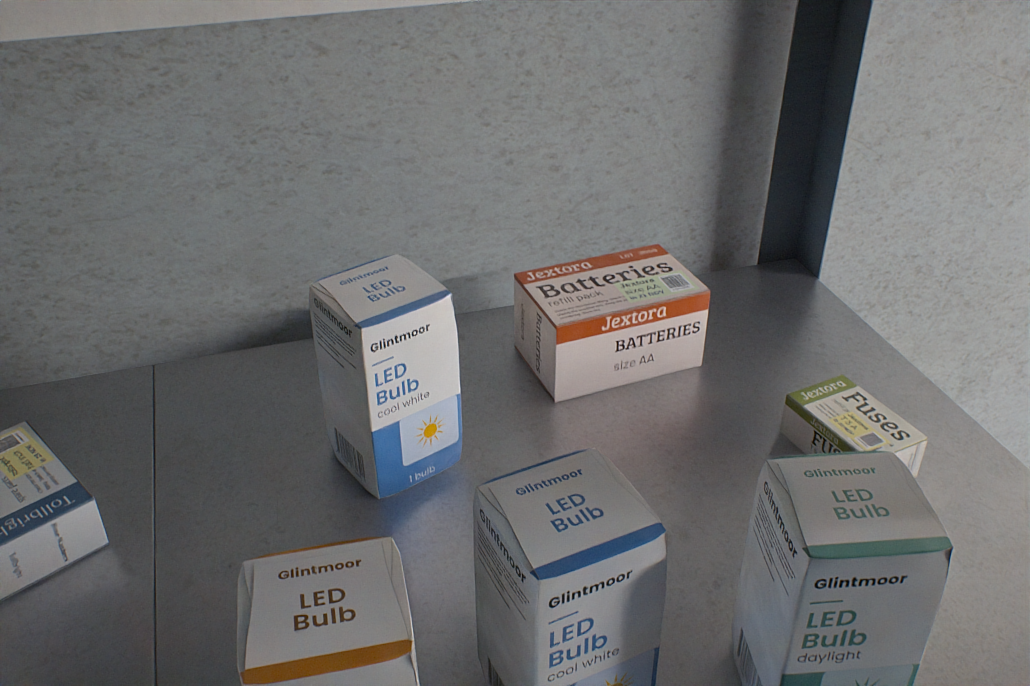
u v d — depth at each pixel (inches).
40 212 24.33
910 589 15.04
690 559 20.73
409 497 22.32
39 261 24.97
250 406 25.13
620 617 15.44
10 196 23.91
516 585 14.91
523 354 26.68
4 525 19.68
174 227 25.55
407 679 13.37
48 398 25.44
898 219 32.81
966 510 21.92
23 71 22.51
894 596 15.08
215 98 24.11
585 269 26.14
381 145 26.03
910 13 28.68
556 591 14.41
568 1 25.44
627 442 23.90
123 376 26.23
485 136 26.77
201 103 24.07
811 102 28.55
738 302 29.23
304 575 14.25
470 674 18.36
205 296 26.85
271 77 24.24
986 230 34.29
